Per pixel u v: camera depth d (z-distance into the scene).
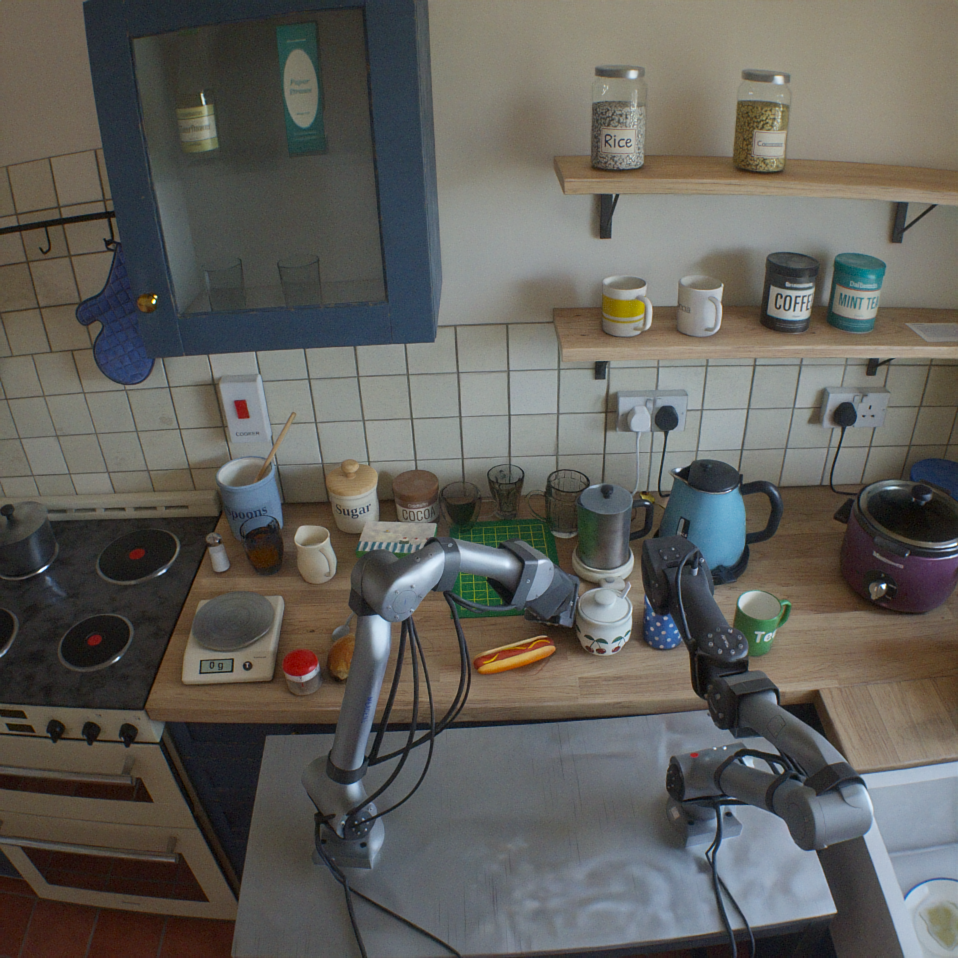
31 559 1.634
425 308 1.284
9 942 1.764
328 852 1.106
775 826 1.144
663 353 1.436
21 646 1.465
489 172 1.451
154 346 1.306
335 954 0.999
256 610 1.480
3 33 1.237
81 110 1.344
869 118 1.385
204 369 1.652
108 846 1.613
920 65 1.320
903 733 1.243
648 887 1.075
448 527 1.759
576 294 1.589
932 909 1.183
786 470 1.820
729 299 1.596
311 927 1.033
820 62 1.329
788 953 1.102
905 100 1.361
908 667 1.364
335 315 1.287
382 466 1.796
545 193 1.475
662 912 1.041
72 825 1.571
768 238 1.524
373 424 1.737
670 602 1.141
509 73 1.350
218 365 1.648
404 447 1.771
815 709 1.430
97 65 1.042
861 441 1.779
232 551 1.707
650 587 1.201
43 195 1.424
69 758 1.432
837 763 0.783
